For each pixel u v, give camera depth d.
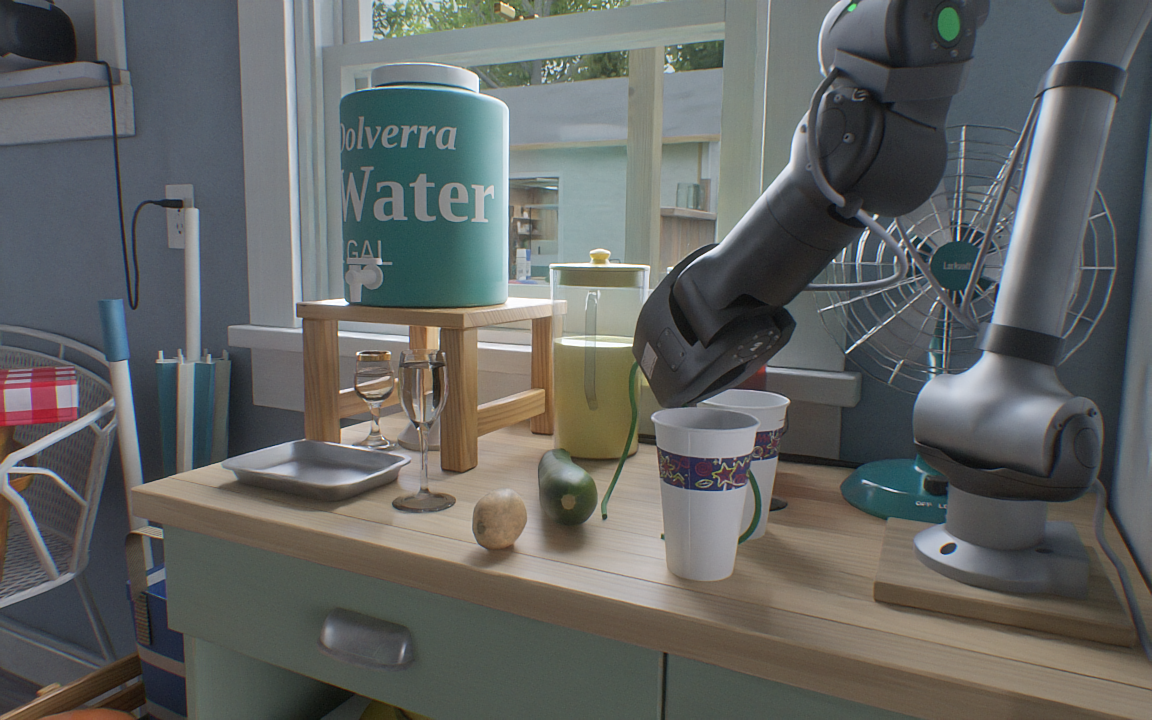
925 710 0.467
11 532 1.538
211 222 1.397
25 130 1.581
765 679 0.531
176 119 1.408
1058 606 0.521
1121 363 0.812
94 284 1.567
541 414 1.035
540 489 0.691
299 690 0.976
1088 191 0.554
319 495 0.755
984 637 0.508
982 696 0.452
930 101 0.467
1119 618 0.505
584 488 0.663
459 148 0.862
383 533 0.676
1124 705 0.434
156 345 1.501
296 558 0.723
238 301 1.388
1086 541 0.681
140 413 1.546
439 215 0.862
